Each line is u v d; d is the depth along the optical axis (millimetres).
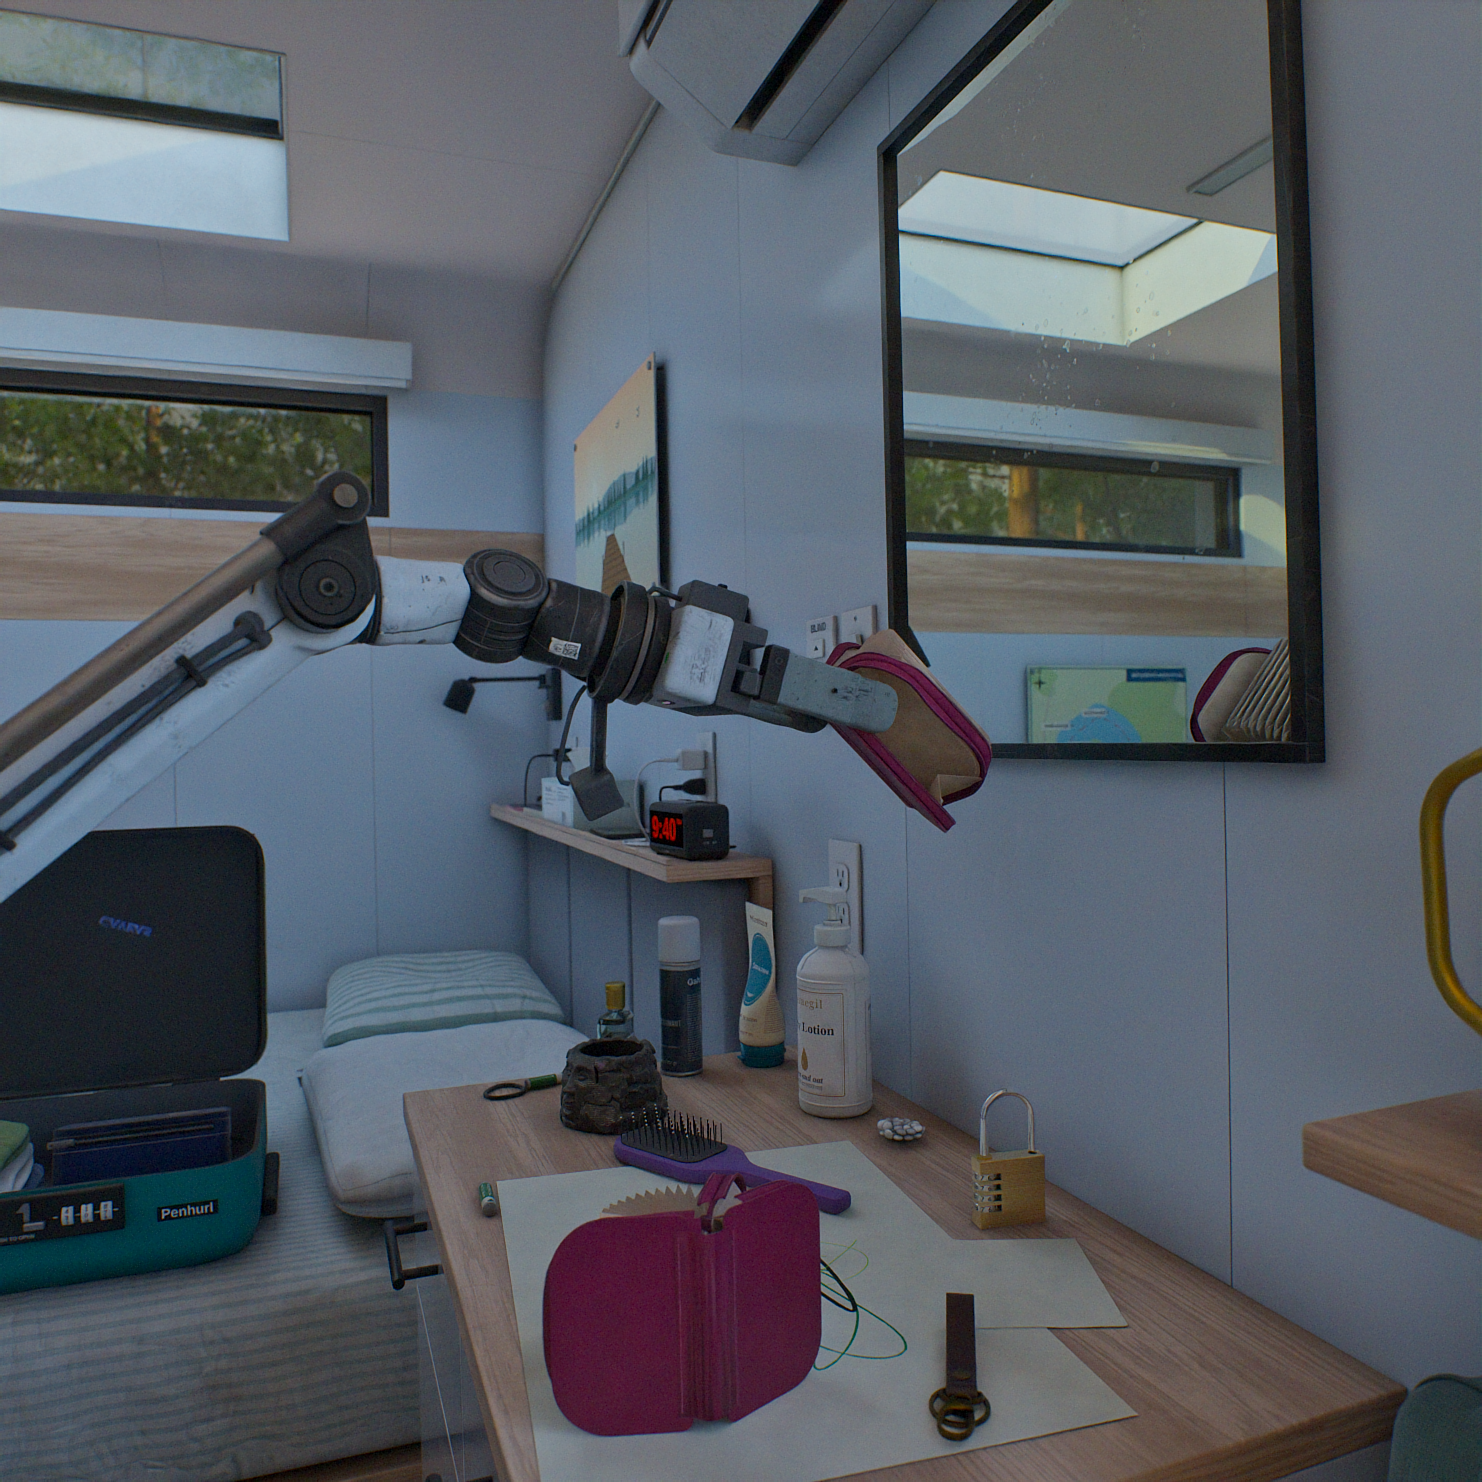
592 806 649
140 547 2378
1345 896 621
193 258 2289
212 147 2190
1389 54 582
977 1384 602
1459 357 552
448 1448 880
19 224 2130
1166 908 754
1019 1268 732
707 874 1355
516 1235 799
